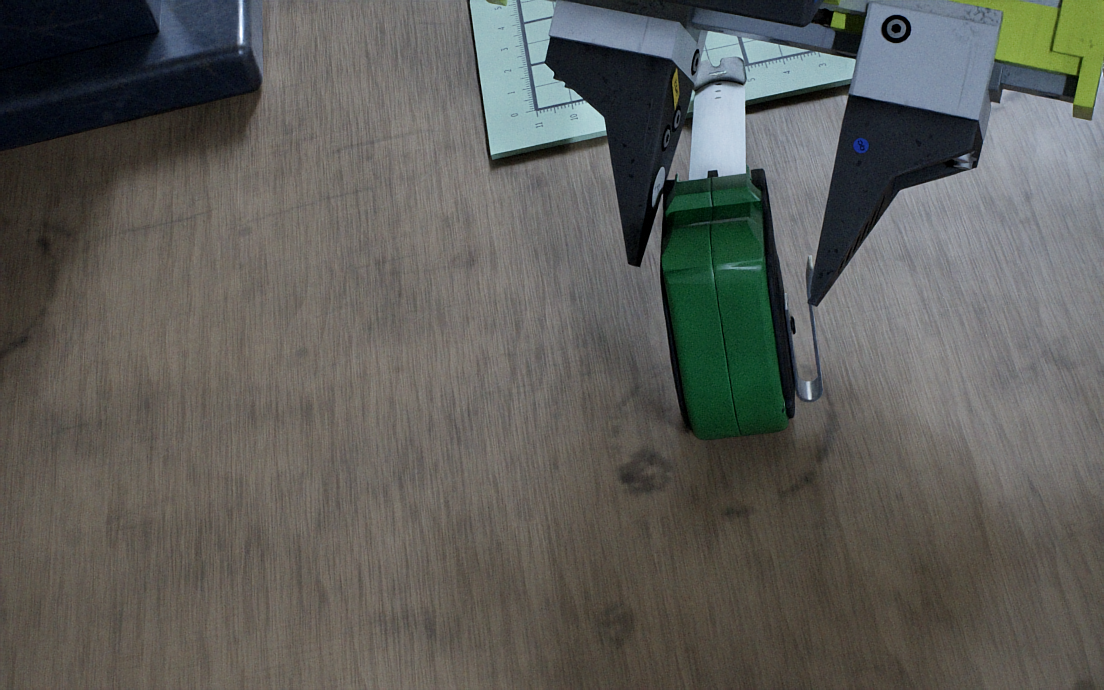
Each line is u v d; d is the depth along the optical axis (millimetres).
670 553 588
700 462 608
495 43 754
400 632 588
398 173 720
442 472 625
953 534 573
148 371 678
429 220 701
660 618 574
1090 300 621
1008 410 599
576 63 592
